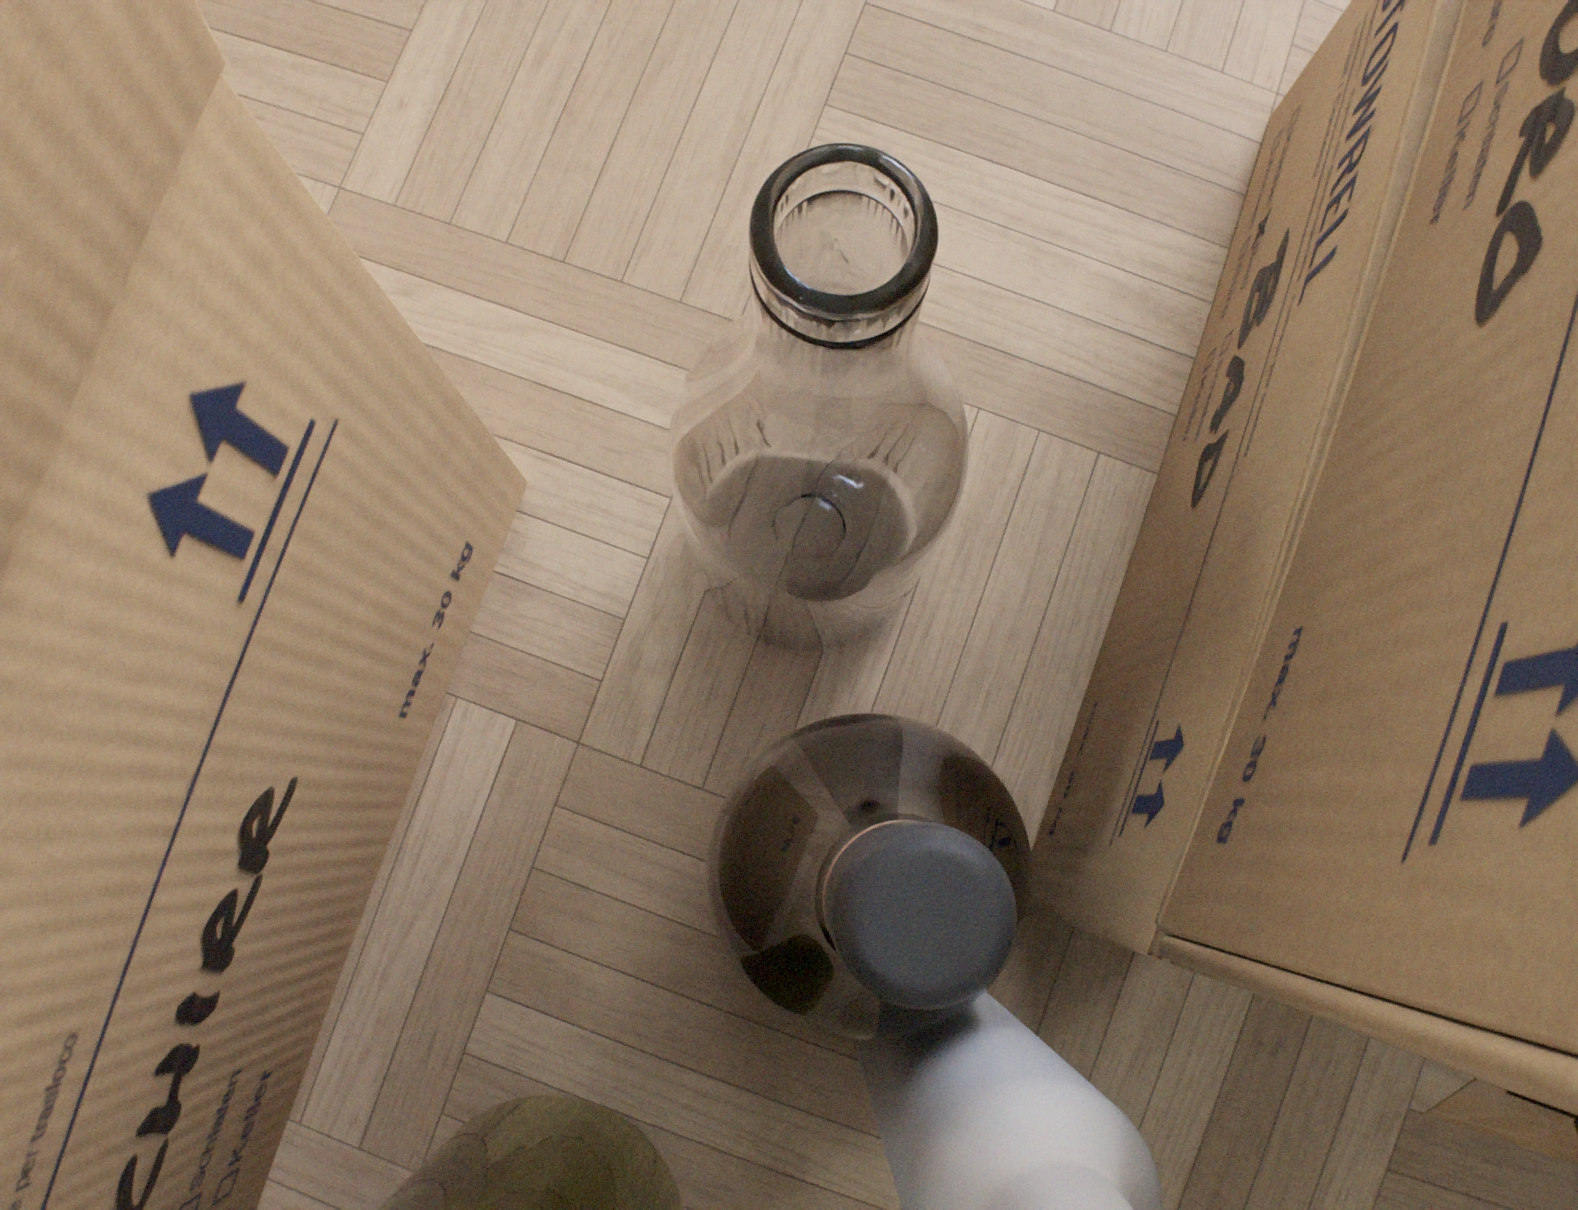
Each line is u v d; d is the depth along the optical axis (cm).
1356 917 21.6
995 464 54.7
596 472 54.7
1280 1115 51.6
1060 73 56.7
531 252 55.8
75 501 23.7
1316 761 26.3
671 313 55.5
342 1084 51.8
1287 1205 51.2
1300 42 57.0
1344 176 40.5
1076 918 41.8
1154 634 45.4
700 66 56.8
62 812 26.9
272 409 30.3
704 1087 51.8
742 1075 51.9
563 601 54.1
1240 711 32.5
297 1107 51.7
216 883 36.6
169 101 20.9
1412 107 35.6
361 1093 51.8
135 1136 36.4
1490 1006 16.6
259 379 29.1
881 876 23.6
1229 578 38.4
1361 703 25.1
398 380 37.2
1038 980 52.3
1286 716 29.1
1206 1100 51.7
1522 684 19.0
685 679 53.7
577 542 54.3
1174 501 49.7
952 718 53.5
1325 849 24.1
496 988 52.3
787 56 56.8
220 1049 41.2
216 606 31.0
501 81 56.7
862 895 23.6
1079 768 49.6
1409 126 35.5
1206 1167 51.4
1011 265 55.7
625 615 54.0
